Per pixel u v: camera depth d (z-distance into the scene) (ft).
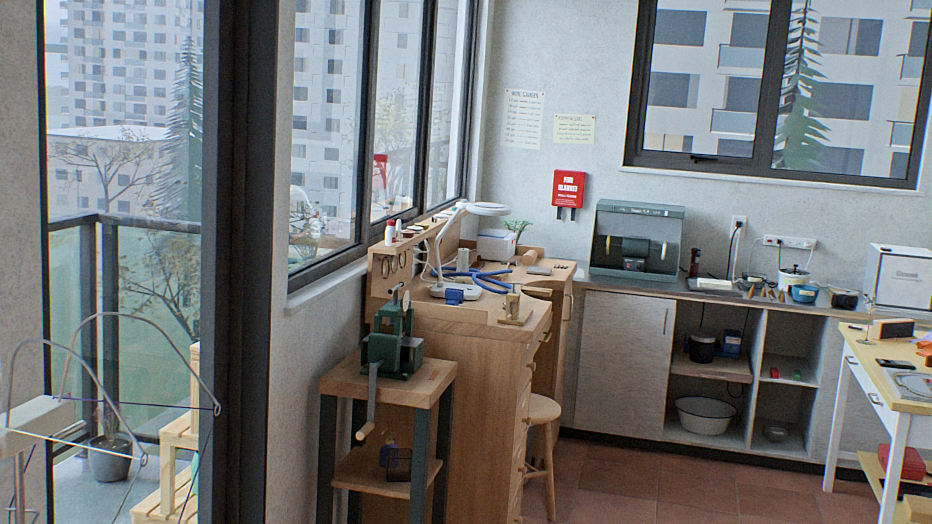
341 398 10.069
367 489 9.103
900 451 9.936
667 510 12.559
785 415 15.453
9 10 4.566
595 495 12.872
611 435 14.733
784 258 15.167
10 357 4.842
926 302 13.617
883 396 10.207
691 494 13.108
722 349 15.018
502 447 10.211
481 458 10.291
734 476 13.836
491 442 10.231
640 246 14.721
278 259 8.044
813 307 13.459
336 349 9.744
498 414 10.156
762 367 14.477
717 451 14.382
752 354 14.664
